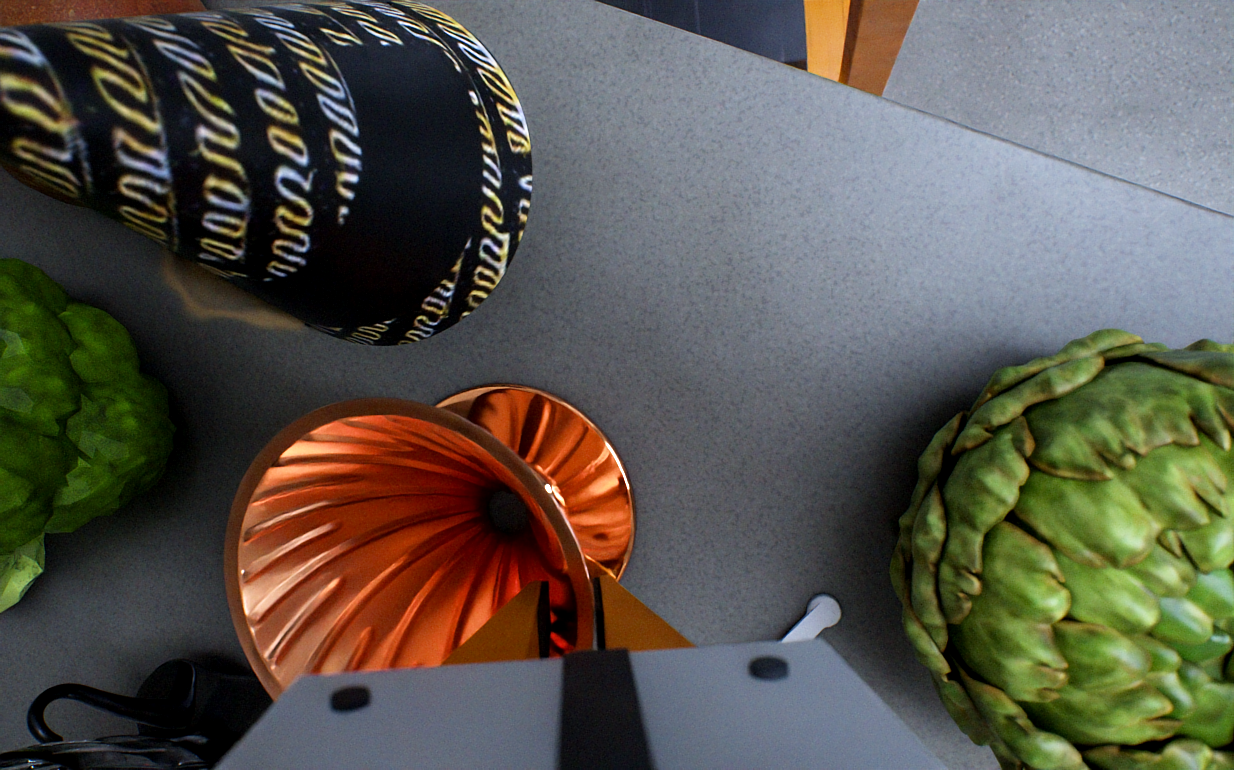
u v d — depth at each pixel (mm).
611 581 221
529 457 287
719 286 264
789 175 252
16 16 249
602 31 261
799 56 781
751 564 275
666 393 274
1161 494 154
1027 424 186
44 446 252
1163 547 156
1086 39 987
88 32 164
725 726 102
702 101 256
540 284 280
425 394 298
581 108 267
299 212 207
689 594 282
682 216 263
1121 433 163
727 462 272
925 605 195
